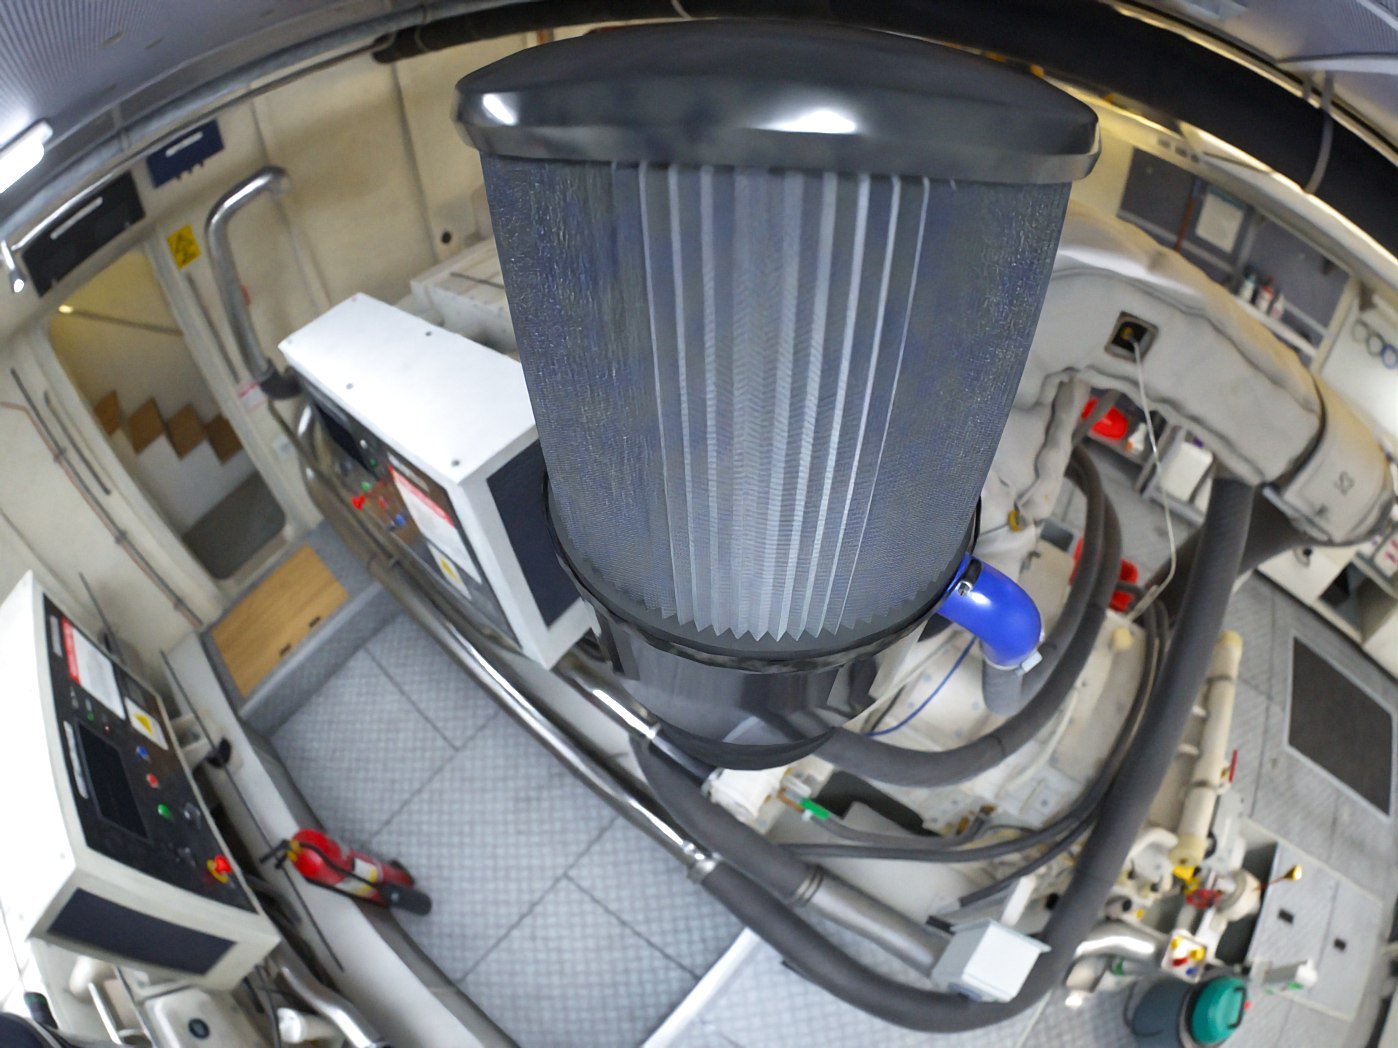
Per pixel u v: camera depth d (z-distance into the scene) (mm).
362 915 1479
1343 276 1383
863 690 468
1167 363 777
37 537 1327
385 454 980
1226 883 1323
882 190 174
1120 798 1030
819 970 1202
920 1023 1017
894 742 1391
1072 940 954
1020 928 1443
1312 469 757
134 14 190
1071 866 1139
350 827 1923
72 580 1532
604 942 1701
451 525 955
